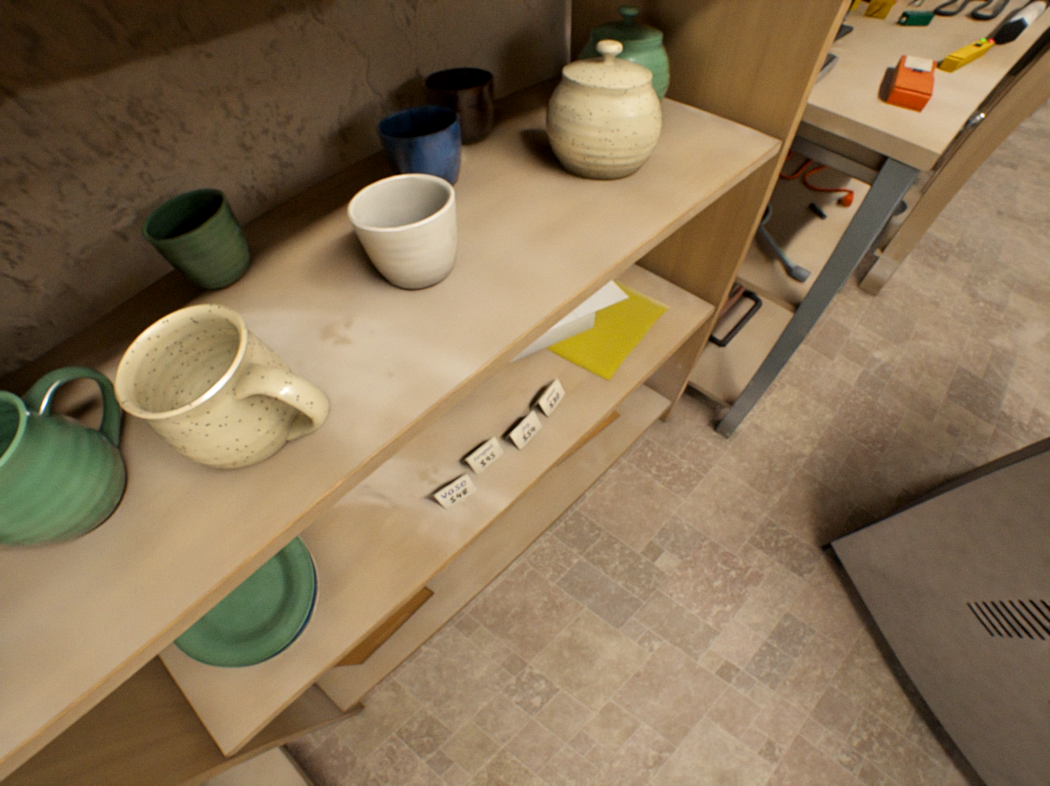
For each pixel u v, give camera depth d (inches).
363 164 20.26
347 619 22.71
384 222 15.26
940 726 33.51
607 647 38.53
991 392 51.27
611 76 15.17
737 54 19.31
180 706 19.58
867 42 26.55
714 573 41.72
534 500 41.32
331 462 12.51
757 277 33.97
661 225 17.38
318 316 15.28
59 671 9.49
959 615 27.49
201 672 20.93
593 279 15.87
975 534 25.05
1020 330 56.71
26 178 12.63
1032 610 22.93
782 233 36.77
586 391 29.87
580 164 18.05
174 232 15.13
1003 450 46.98
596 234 17.10
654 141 17.50
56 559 10.89
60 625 10.02
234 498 11.93
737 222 27.04
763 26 17.65
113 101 12.95
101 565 10.82
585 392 29.83
